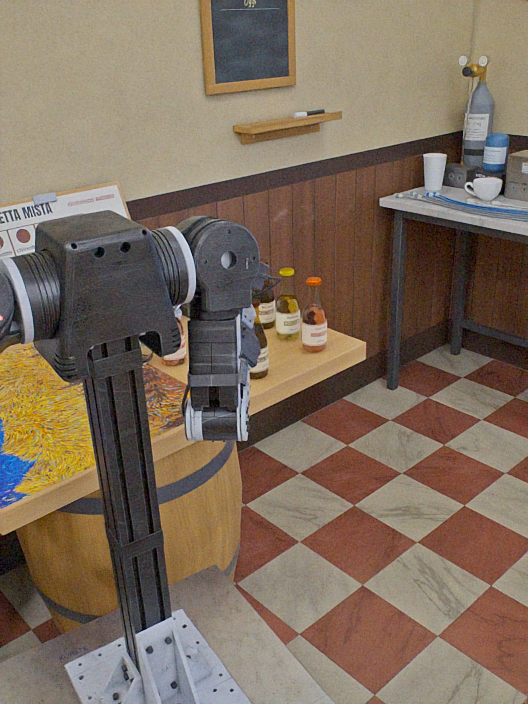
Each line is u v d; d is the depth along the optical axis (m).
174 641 1.047
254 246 0.882
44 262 0.764
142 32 1.838
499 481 2.373
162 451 1.292
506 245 2.985
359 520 2.214
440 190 2.737
